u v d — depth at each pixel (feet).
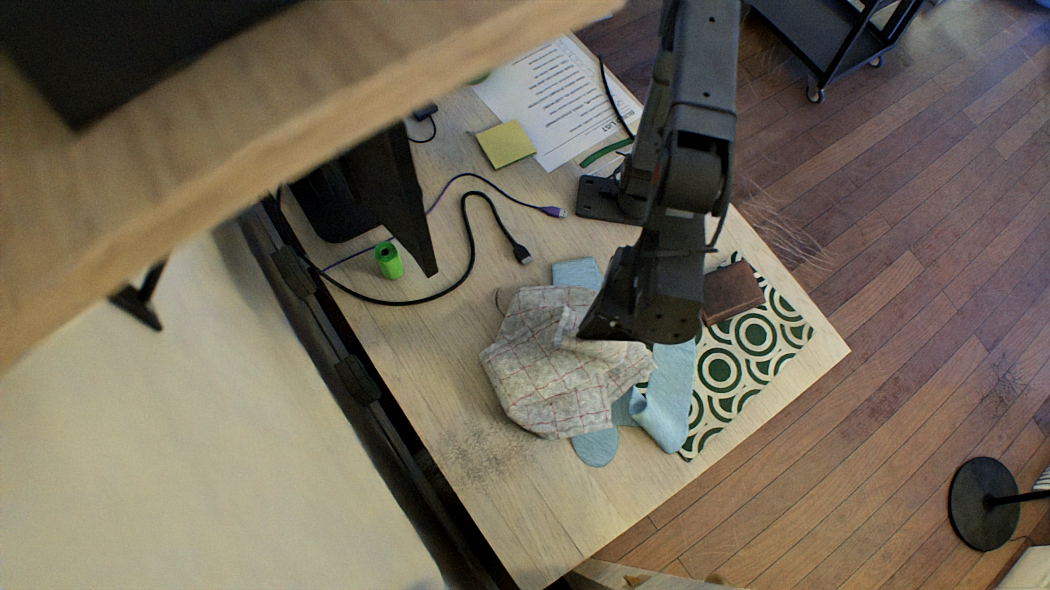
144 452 0.746
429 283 3.121
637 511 2.781
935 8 7.178
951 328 5.667
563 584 4.928
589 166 3.347
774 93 6.525
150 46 0.445
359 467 2.494
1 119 0.478
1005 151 6.419
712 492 5.170
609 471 2.838
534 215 3.247
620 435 2.891
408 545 2.420
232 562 0.805
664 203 1.776
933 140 6.408
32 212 0.445
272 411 1.618
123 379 0.808
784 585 4.915
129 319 0.961
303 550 1.144
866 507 5.117
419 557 2.488
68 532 0.487
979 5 7.289
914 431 5.335
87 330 0.773
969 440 5.302
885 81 6.663
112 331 0.861
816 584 4.912
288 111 0.473
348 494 1.924
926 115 6.525
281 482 1.293
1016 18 7.275
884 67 6.738
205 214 0.490
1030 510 5.068
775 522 5.086
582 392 2.887
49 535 0.456
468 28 0.502
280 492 1.241
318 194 3.092
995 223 6.079
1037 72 6.925
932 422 5.361
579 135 3.410
